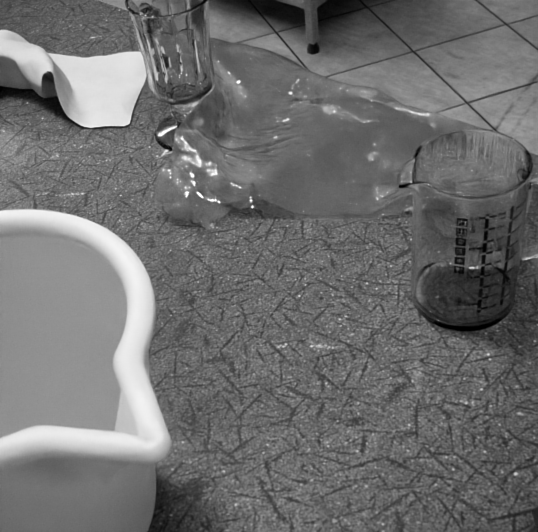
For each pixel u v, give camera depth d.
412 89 2.604
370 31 2.851
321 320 0.749
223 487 0.644
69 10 1.171
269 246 0.819
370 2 2.982
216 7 3.050
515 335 0.719
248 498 0.636
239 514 0.628
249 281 0.789
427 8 2.920
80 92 1.026
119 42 1.101
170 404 0.701
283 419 0.681
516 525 0.603
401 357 0.714
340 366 0.713
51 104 1.017
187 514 0.631
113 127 0.974
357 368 0.710
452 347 0.716
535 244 0.790
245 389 0.705
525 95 2.533
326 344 0.730
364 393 0.692
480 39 2.761
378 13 2.926
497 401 0.676
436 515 0.614
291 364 0.719
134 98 1.001
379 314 0.748
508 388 0.683
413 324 0.737
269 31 2.907
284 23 2.934
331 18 2.930
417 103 2.553
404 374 0.701
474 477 0.632
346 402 0.687
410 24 2.859
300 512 0.625
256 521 0.623
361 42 2.809
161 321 0.765
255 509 0.629
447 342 0.720
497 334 0.722
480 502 0.618
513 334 0.720
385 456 0.650
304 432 0.671
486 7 2.893
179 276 0.801
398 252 0.798
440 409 0.675
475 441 0.653
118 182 0.905
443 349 0.716
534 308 0.737
